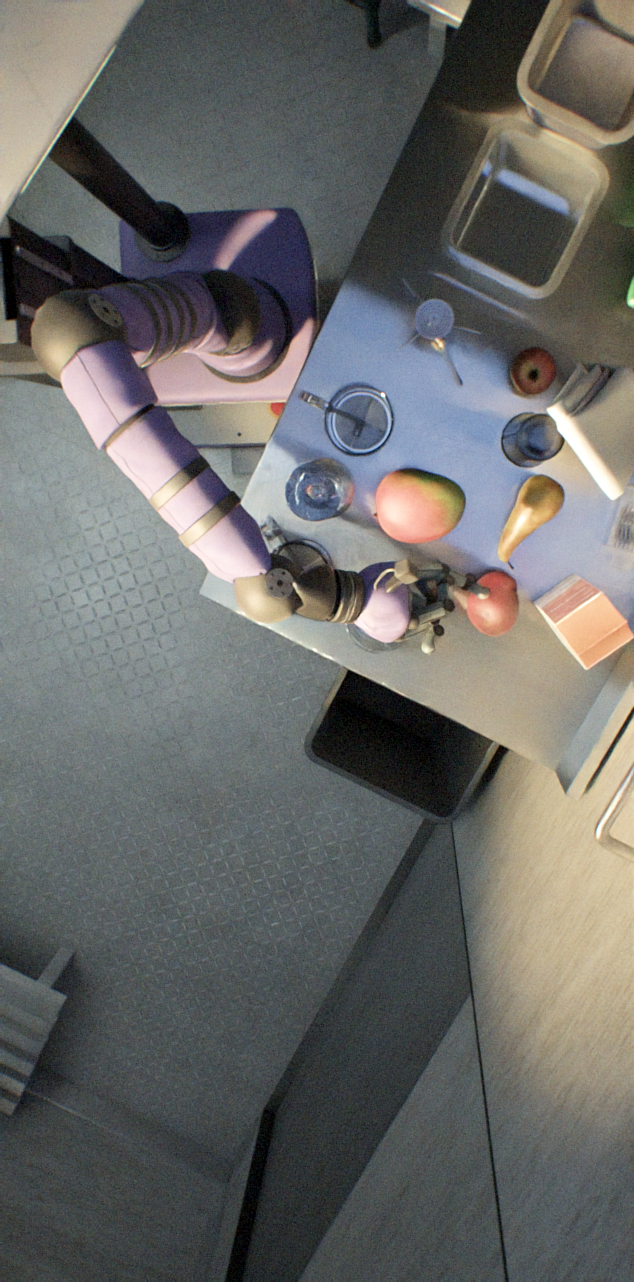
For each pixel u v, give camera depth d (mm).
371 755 1989
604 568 1315
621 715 1255
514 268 1243
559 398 1115
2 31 659
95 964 2491
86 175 1083
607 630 1100
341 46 1982
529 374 1219
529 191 1222
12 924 2488
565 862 1255
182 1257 2237
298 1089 2385
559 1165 889
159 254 1454
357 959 2422
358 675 2262
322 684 2278
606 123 1196
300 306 1459
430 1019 1607
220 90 2020
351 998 2298
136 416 945
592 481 1292
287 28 1984
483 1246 1033
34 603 2298
